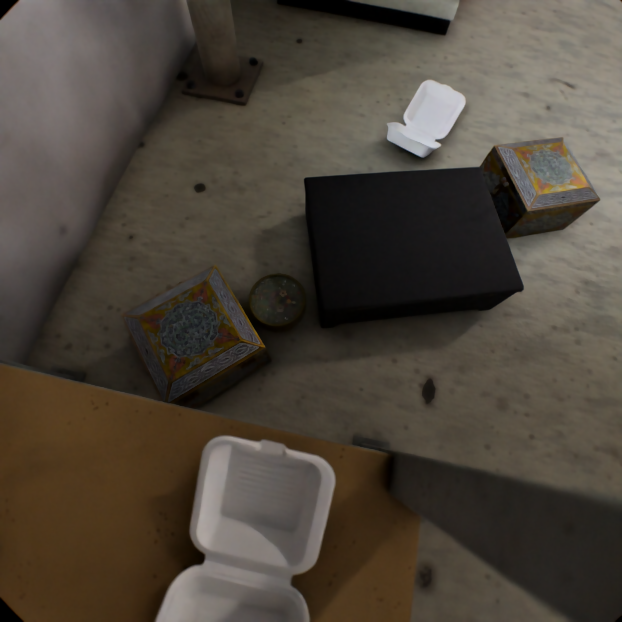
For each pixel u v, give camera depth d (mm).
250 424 337
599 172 774
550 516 117
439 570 486
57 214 562
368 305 519
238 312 500
